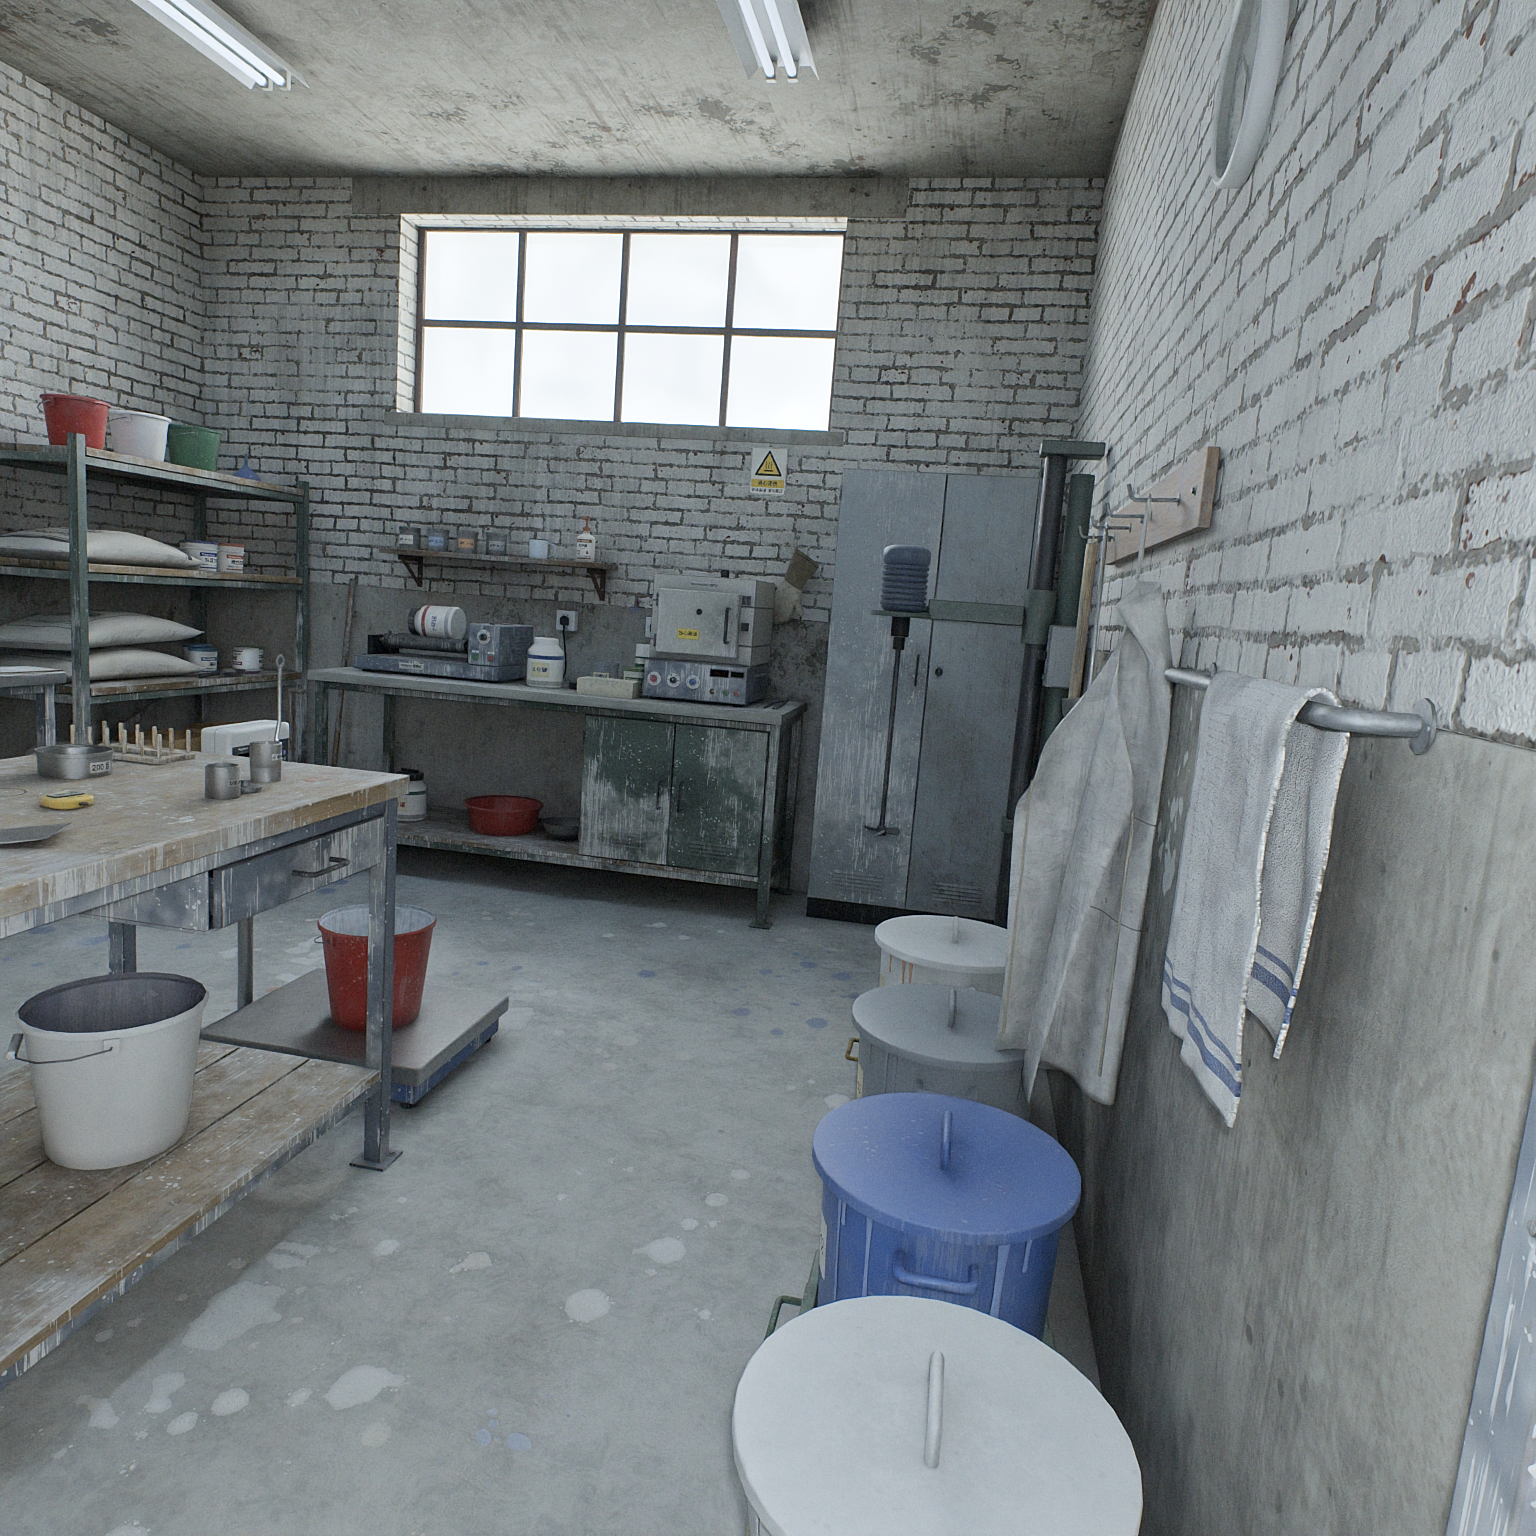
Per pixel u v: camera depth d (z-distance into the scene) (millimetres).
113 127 4302
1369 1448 758
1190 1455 1197
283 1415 1564
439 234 4796
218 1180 1771
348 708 5000
